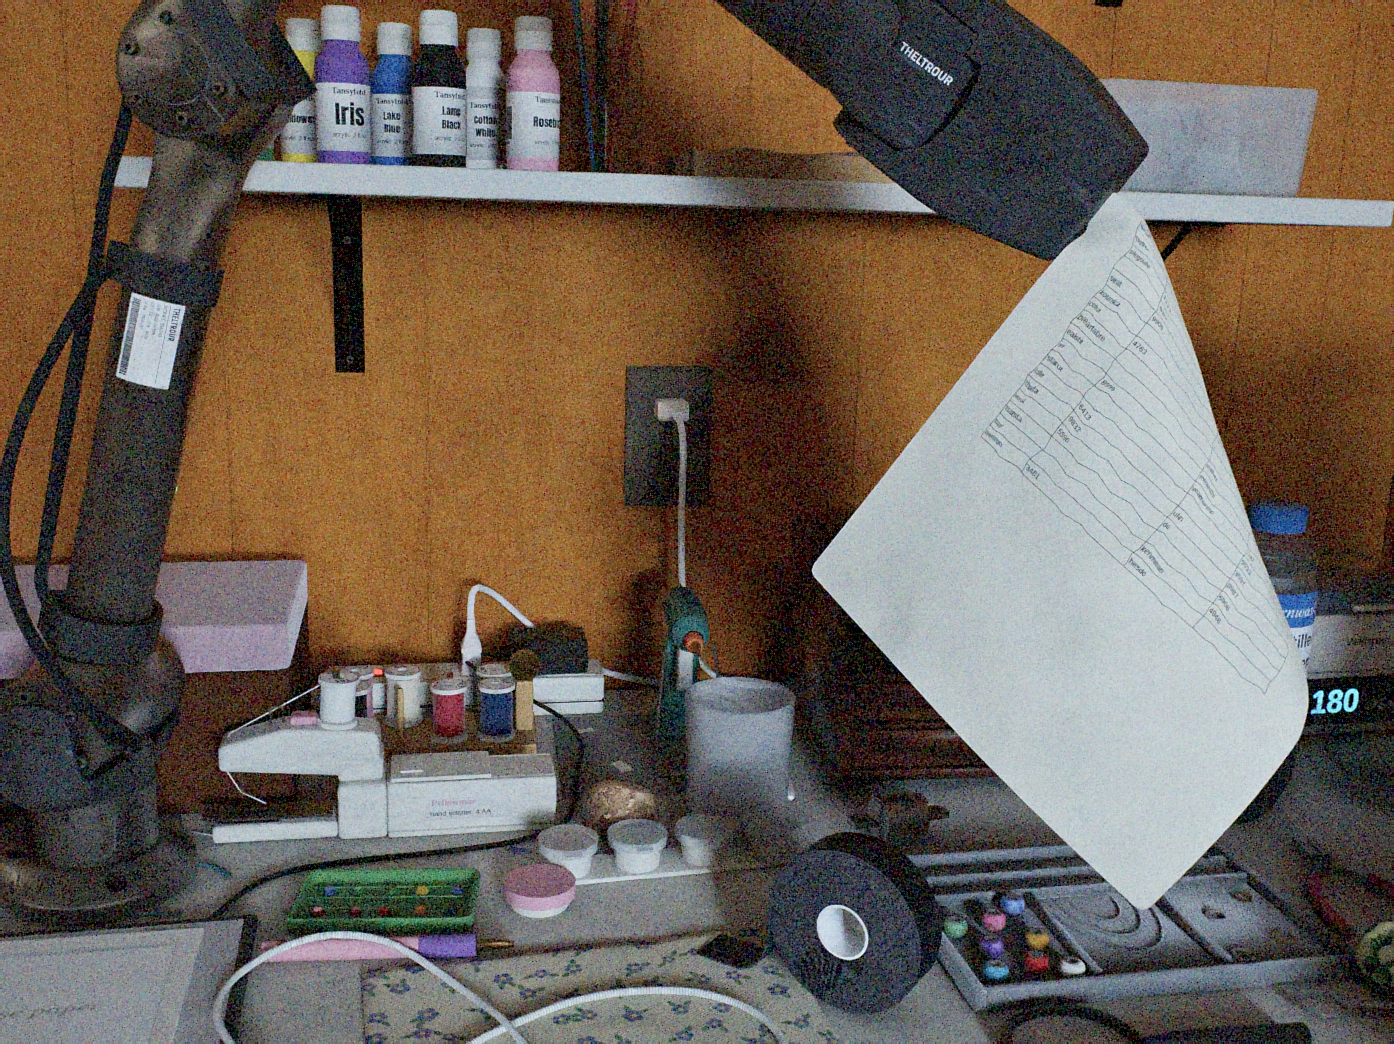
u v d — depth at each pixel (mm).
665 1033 658
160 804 876
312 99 948
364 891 780
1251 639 588
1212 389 1198
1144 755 590
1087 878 821
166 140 699
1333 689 1060
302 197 1029
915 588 633
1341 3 1142
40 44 975
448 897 780
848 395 1140
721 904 787
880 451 1155
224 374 1047
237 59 648
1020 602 606
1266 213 935
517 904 763
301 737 837
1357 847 885
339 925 739
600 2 951
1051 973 715
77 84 985
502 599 1094
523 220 1062
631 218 1076
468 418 1087
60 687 695
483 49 965
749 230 1095
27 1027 637
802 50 615
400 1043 644
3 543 660
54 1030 635
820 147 1091
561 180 847
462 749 977
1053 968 720
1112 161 576
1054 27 1103
